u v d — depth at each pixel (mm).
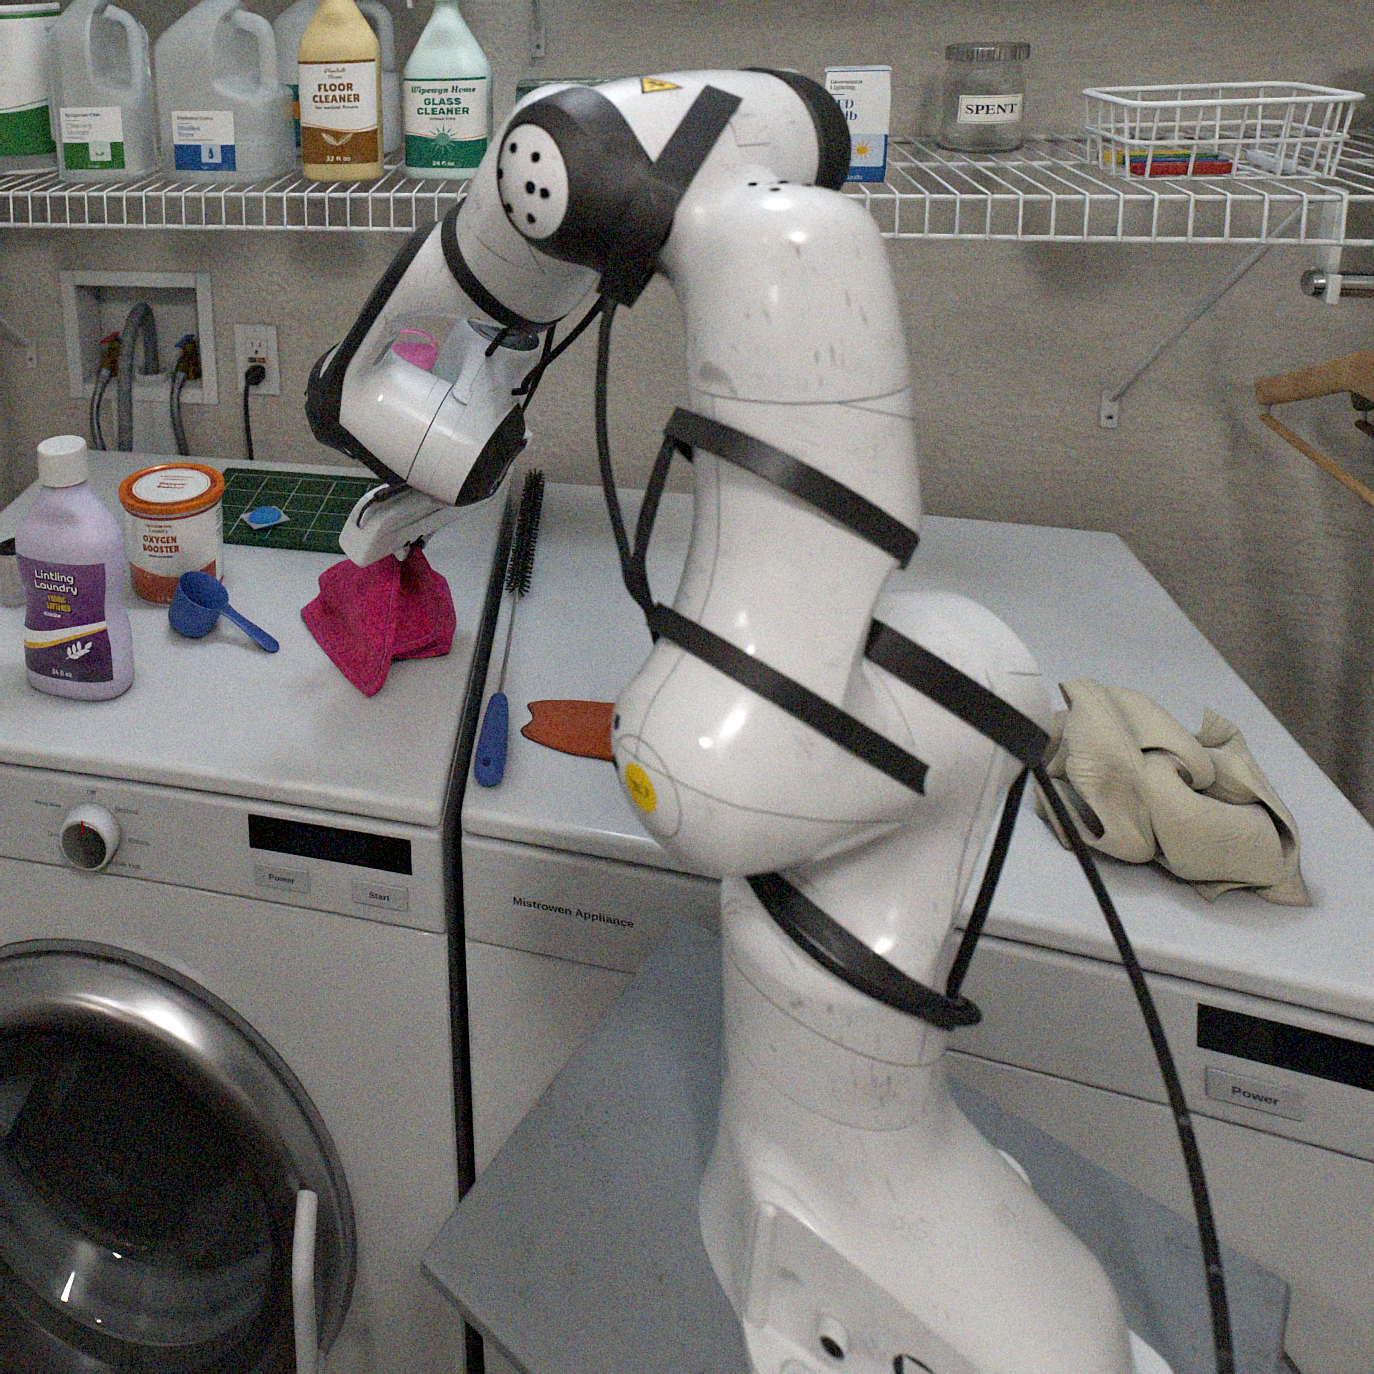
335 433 1028
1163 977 936
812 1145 695
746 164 693
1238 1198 955
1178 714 1177
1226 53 1471
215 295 1891
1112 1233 783
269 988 1161
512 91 1695
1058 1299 674
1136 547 1614
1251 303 1520
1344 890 983
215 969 1173
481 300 868
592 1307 741
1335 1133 923
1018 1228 690
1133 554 1460
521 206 701
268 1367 1192
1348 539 1552
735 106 692
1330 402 1524
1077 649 1275
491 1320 736
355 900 1107
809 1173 699
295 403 1895
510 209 713
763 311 631
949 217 1583
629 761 651
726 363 646
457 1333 1179
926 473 1661
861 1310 686
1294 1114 925
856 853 701
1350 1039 906
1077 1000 950
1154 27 1482
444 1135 1140
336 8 1403
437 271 895
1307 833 1037
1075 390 1590
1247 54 1466
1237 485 1569
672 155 666
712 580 662
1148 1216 793
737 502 651
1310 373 1325
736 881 728
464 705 1222
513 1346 724
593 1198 795
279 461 1925
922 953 671
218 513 1420
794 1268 704
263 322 1879
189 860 1151
